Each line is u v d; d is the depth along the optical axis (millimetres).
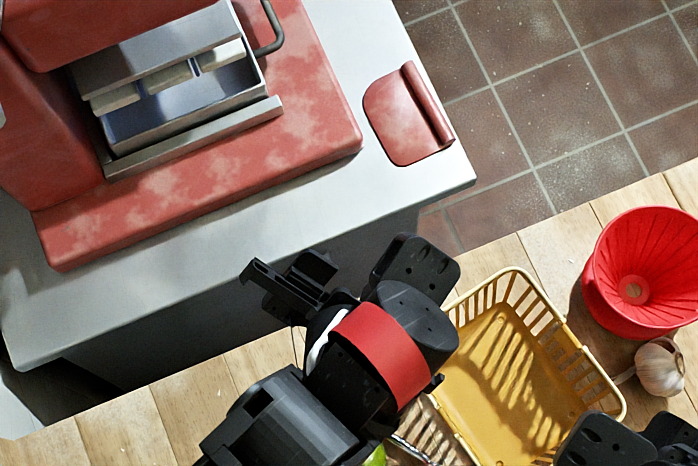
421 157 1050
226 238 1049
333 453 527
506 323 926
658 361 861
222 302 1209
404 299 582
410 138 1056
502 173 1909
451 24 1991
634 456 549
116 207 1029
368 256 1276
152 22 801
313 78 1047
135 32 805
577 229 946
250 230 1049
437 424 912
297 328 943
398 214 1053
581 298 930
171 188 1029
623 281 927
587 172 1897
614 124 1916
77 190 1011
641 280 926
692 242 863
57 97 916
